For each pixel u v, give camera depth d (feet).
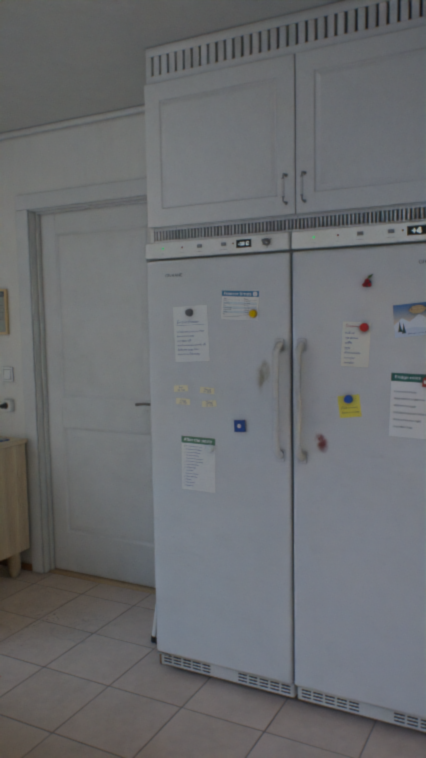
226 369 8.068
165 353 8.450
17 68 9.011
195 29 7.905
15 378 12.565
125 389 11.725
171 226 8.513
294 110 7.556
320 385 7.534
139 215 11.234
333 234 7.292
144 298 11.375
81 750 7.423
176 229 8.492
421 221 6.857
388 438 7.232
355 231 7.177
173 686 8.687
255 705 8.226
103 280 11.720
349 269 7.253
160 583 8.829
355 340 7.295
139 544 11.895
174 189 8.367
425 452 7.063
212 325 8.099
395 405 7.161
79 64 8.911
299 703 8.253
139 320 11.449
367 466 7.371
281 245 7.583
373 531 7.410
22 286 12.214
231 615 8.368
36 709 8.227
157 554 8.807
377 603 7.468
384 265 7.075
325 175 7.459
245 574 8.218
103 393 11.969
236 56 7.887
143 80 9.546
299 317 7.572
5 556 12.029
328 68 7.342
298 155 7.581
